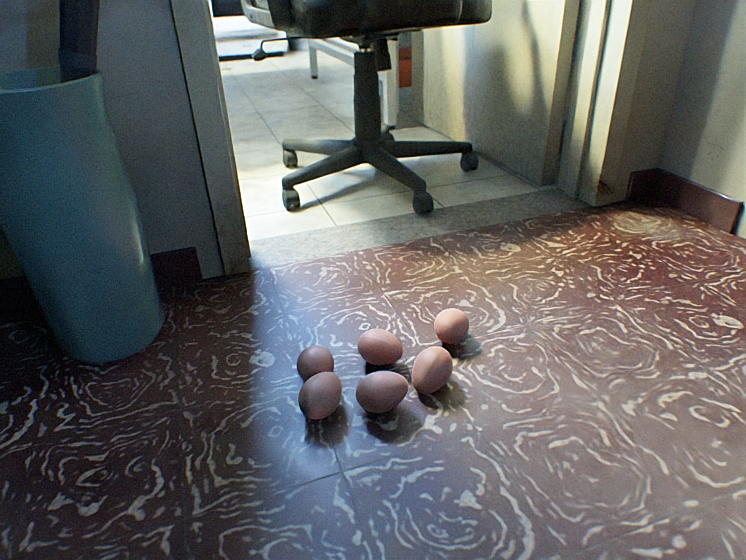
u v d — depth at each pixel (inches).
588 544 24.15
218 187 42.57
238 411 32.20
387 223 54.51
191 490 27.43
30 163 29.33
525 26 57.70
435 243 50.29
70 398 33.71
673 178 54.52
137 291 35.83
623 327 38.01
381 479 27.60
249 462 28.85
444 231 52.44
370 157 62.39
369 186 63.67
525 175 63.29
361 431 30.48
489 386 33.29
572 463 28.03
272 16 48.23
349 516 25.82
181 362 36.41
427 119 84.21
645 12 47.43
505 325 38.73
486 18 52.83
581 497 26.25
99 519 26.16
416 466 28.23
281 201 60.62
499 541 24.43
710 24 48.08
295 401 32.76
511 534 24.71
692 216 53.30
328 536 24.95
